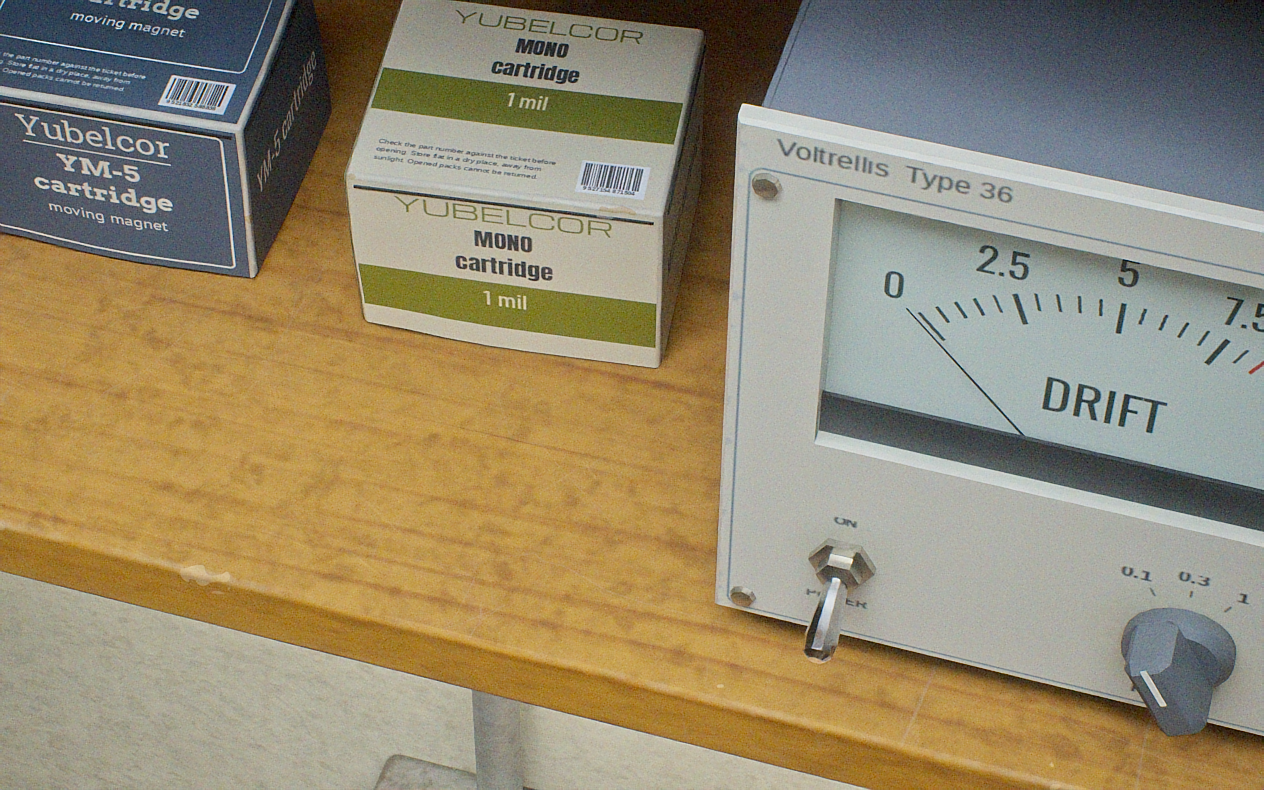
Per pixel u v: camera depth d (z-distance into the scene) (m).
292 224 0.703
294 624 0.638
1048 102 0.514
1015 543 0.571
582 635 0.624
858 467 0.568
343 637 0.636
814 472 0.573
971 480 0.561
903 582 0.590
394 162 0.645
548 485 0.650
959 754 0.604
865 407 0.560
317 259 0.695
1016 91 0.516
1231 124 0.511
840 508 0.579
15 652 1.190
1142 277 0.519
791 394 0.558
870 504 0.575
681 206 0.669
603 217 0.639
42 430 0.660
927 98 0.515
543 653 0.621
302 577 0.634
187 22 0.675
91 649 1.171
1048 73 0.519
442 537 0.641
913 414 0.558
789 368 0.553
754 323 0.547
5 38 0.671
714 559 0.637
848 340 0.553
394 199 0.645
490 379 0.671
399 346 0.677
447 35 0.672
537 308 0.664
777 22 0.750
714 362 0.674
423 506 0.646
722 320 0.683
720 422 0.662
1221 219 0.495
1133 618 0.575
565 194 0.640
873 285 0.540
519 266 0.655
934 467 0.563
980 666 0.602
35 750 1.243
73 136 0.665
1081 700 0.613
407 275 0.663
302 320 0.682
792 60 0.521
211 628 1.134
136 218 0.681
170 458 0.655
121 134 0.662
